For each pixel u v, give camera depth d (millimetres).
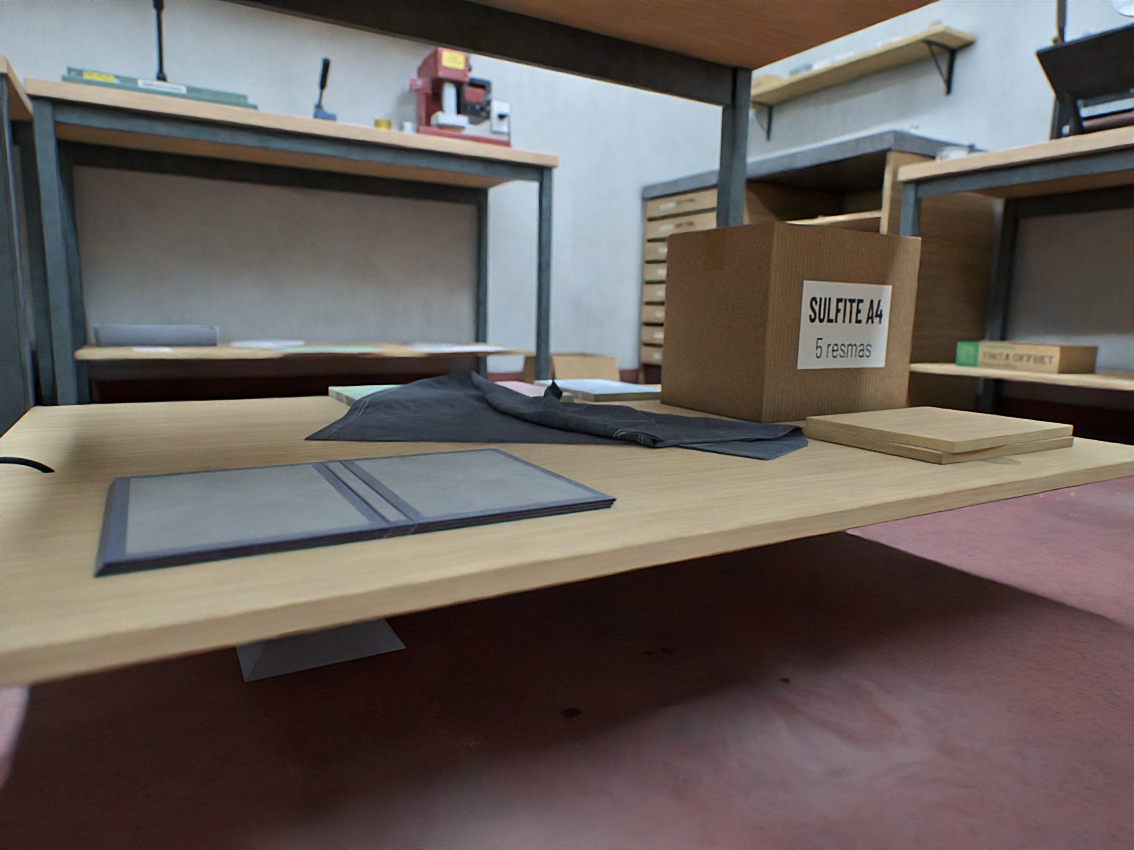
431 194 2827
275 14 2531
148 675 669
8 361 896
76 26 2264
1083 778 552
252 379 2657
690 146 3488
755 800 518
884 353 1063
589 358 2931
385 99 2756
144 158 2344
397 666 697
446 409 992
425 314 2958
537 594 883
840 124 3157
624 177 3330
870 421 836
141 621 322
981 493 634
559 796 517
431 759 555
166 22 2378
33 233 2223
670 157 3440
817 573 980
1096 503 1402
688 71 1343
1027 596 917
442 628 783
